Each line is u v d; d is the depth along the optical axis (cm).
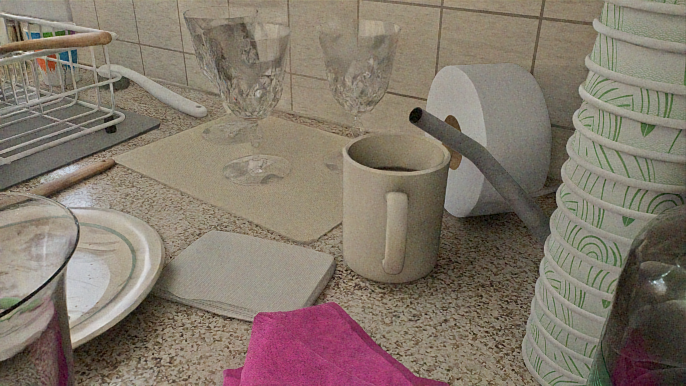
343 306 39.4
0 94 82.3
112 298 37.3
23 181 56.6
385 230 39.3
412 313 38.8
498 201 45.7
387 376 31.9
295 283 40.6
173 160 61.1
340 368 32.5
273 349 31.8
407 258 40.5
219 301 38.7
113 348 35.4
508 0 54.3
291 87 74.7
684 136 23.2
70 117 73.2
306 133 68.7
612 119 24.8
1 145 64.4
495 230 48.9
